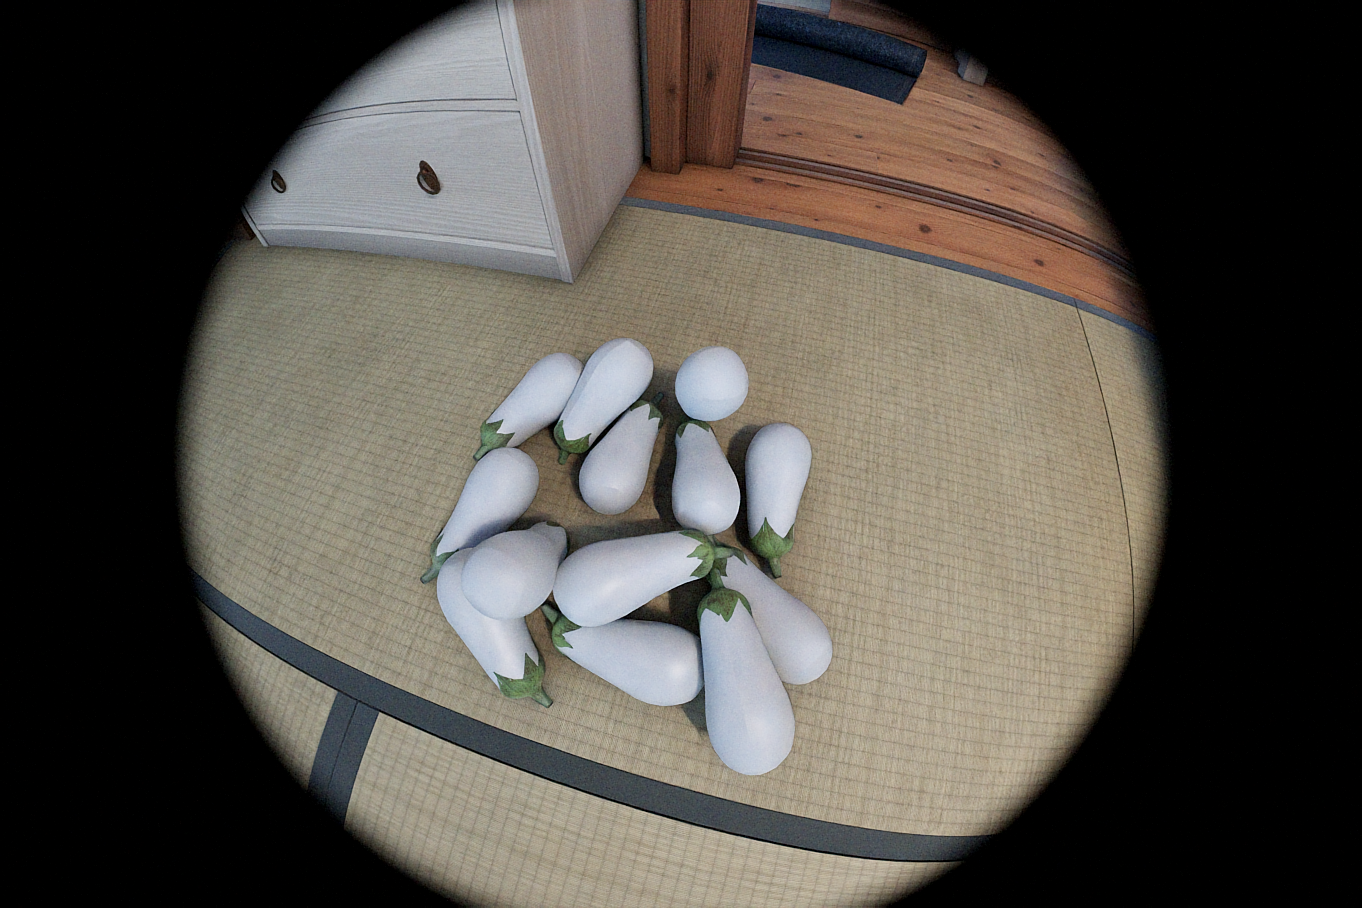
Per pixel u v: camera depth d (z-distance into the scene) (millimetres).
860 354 634
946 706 422
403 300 686
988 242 773
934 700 425
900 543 504
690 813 381
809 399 597
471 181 567
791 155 885
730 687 347
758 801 386
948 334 657
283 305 691
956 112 1064
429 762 395
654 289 692
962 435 572
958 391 606
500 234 644
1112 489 535
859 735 412
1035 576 483
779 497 467
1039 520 516
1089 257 778
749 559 465
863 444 565
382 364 624
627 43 628
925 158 914
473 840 364
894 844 362
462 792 384
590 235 713
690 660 383
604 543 404
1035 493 533
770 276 708
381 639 449
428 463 549
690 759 404
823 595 477
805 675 383
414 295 690
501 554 343
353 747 396
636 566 388
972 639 452
